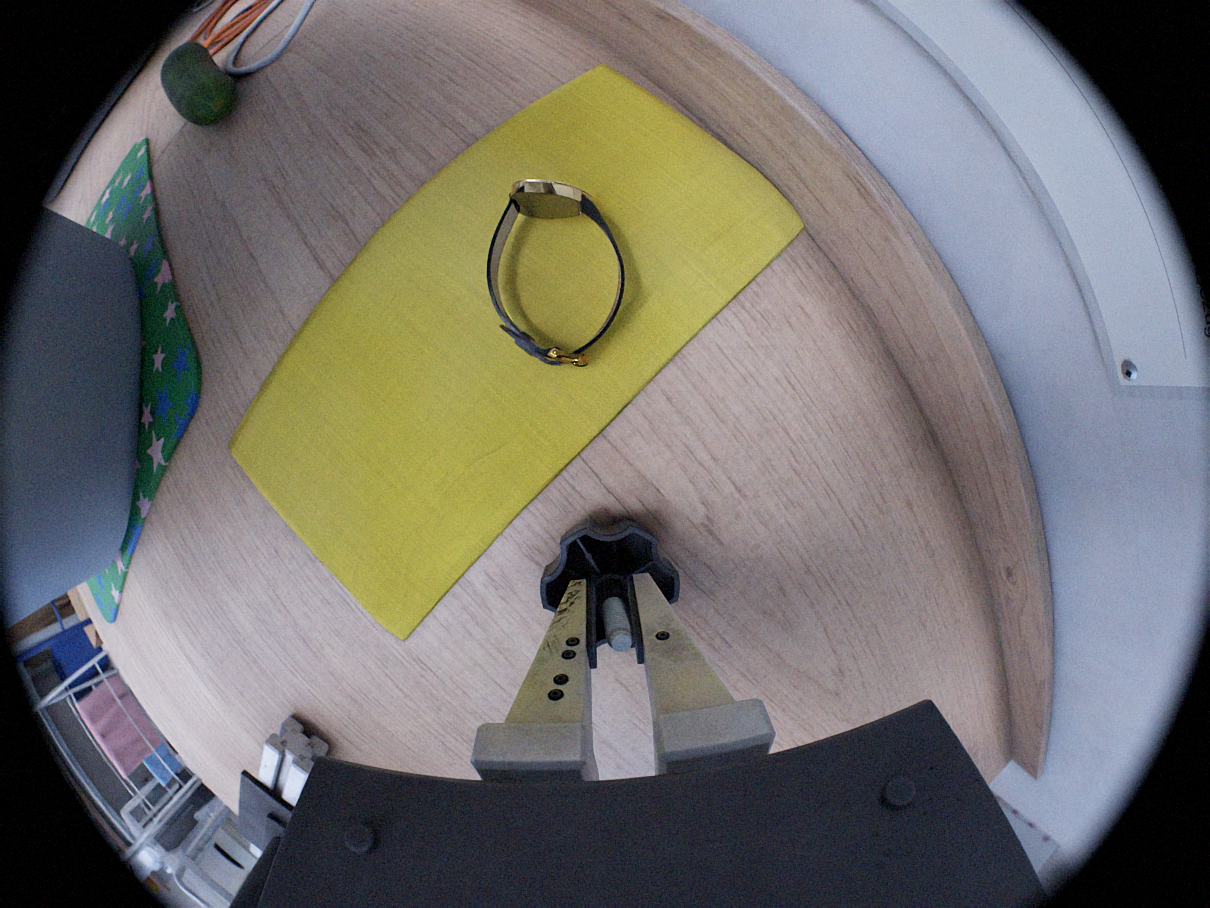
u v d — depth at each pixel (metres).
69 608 0.887
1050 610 0.132
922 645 0.181
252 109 0.123
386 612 0.156
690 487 0.162
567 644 0.103
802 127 0.106
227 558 0.154
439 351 0.149
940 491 0.171
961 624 0.182
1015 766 0.258
